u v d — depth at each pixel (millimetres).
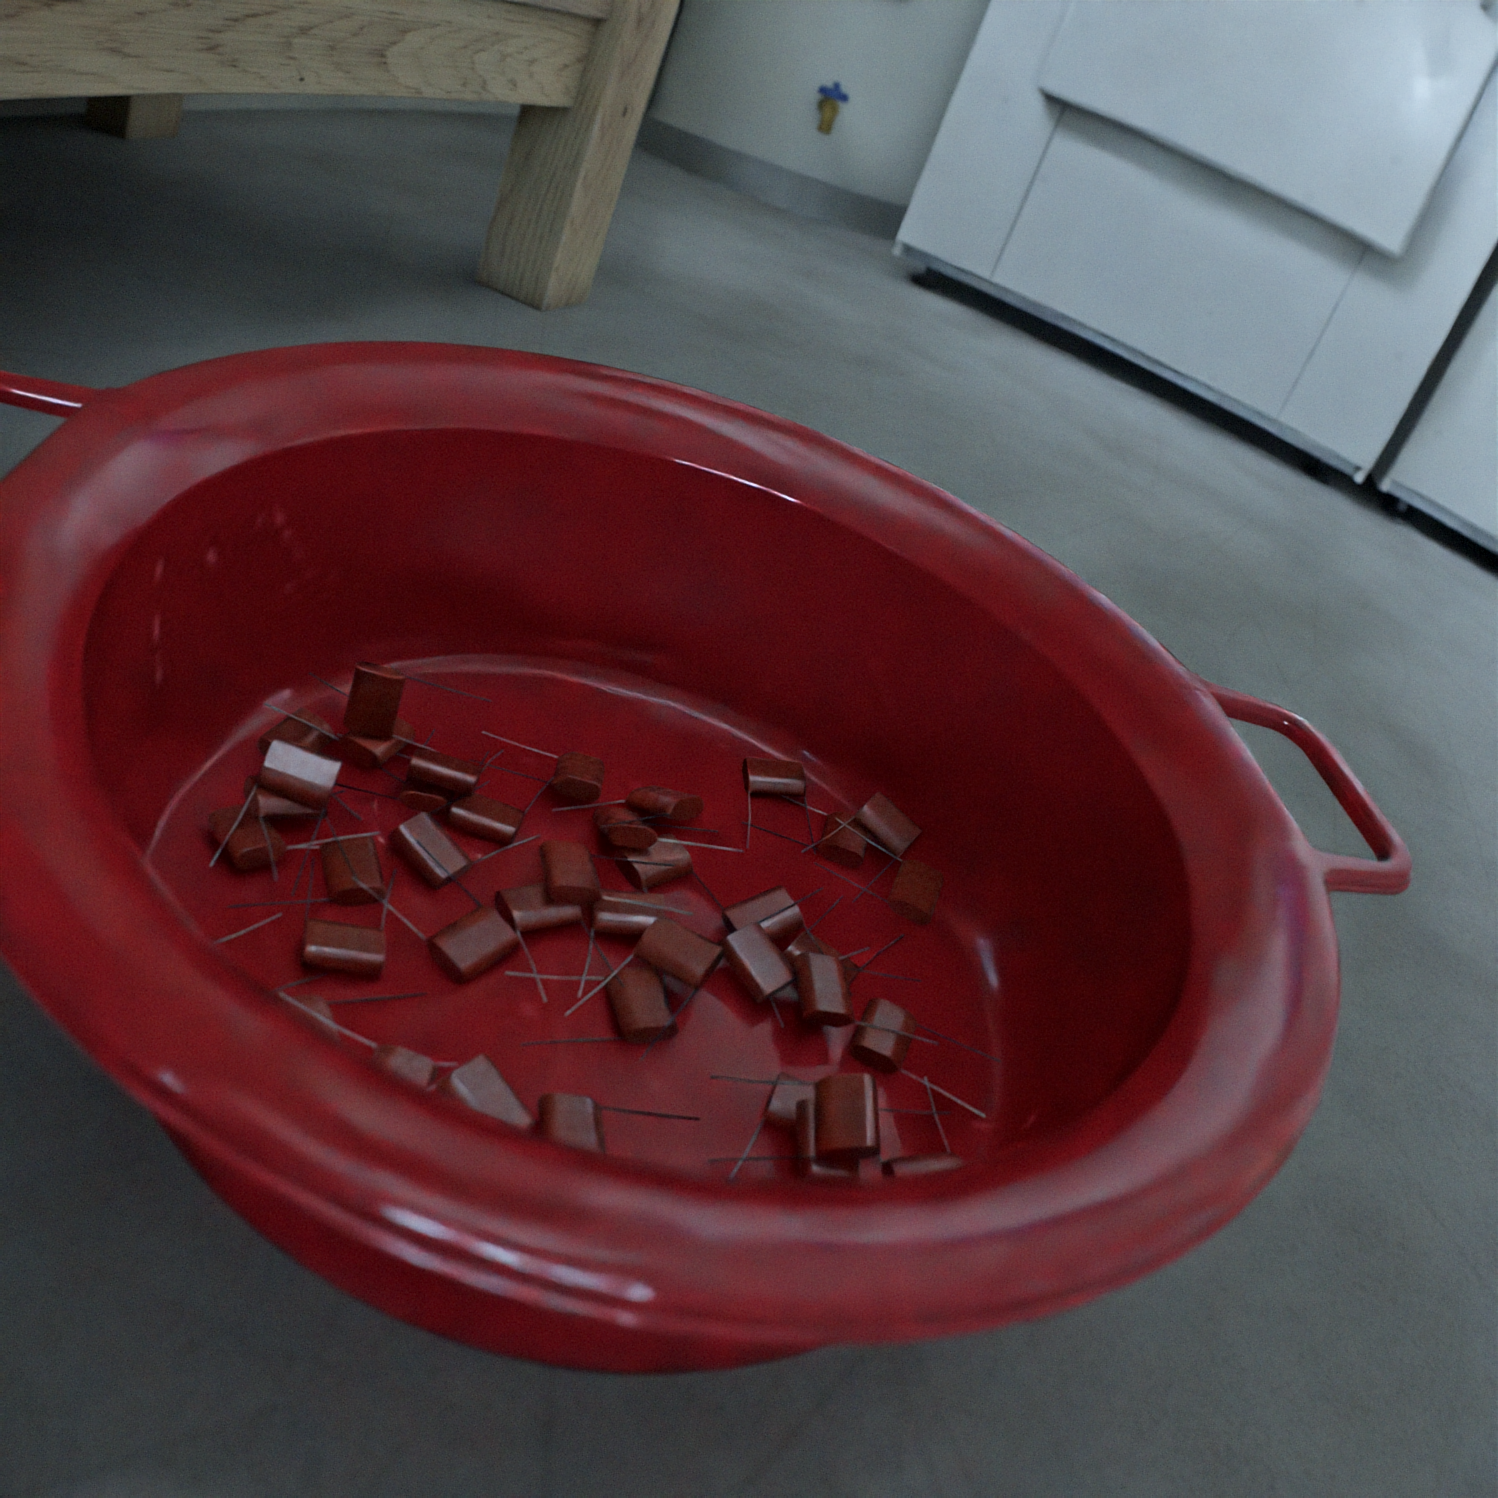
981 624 427
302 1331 237
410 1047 309
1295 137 1204
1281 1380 306
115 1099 266
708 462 443
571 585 465
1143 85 1247
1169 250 1347
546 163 830
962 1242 172
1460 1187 401
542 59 735
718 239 1339
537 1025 331
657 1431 246
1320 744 379
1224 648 783
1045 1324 303
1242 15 1168
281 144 1117
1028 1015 384
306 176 1032
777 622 472
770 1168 316
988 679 429
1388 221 1200
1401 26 1102
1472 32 1072
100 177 858
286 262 807
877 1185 188
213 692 370
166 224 803
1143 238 1353
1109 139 1318
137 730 323
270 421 343
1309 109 1184
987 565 429
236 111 1199
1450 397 1312
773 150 1691
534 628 470
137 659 312
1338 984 264
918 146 1738
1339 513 1313
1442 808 697
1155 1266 185
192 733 362
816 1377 270
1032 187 1380
